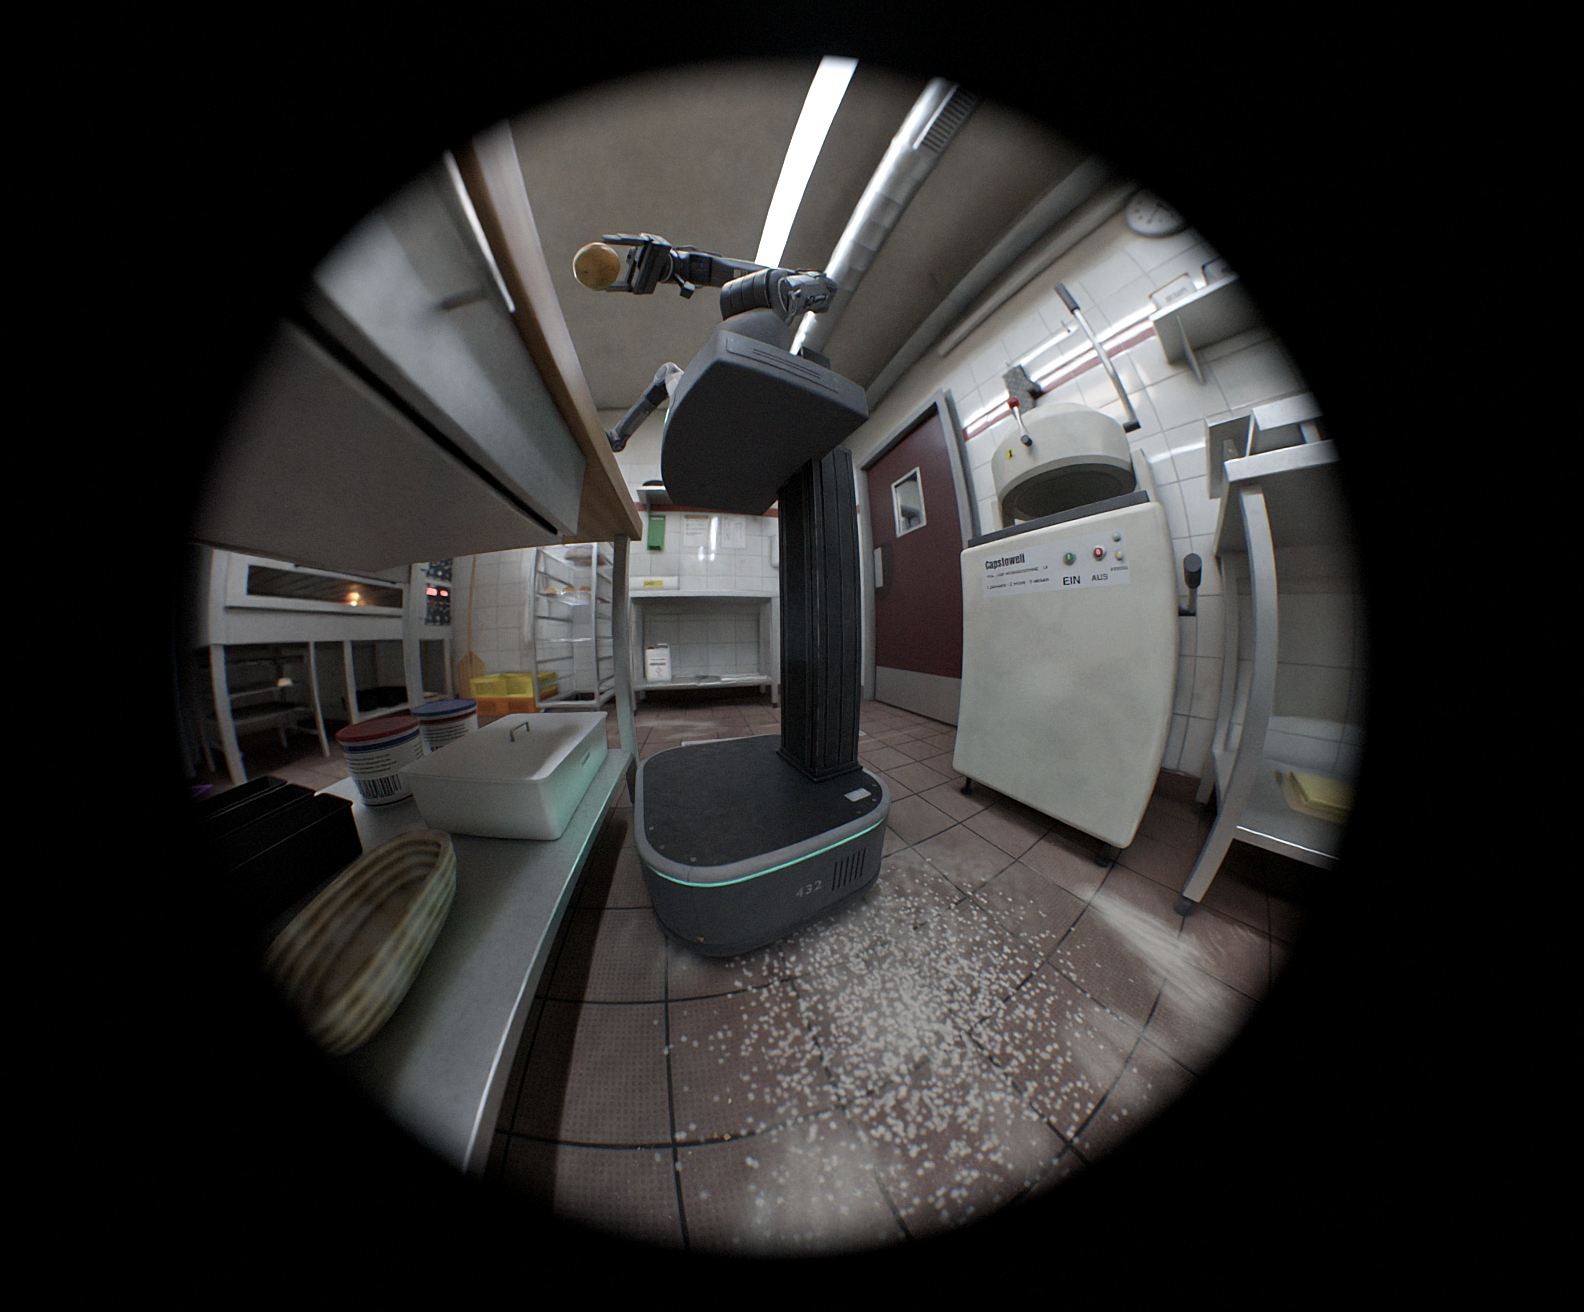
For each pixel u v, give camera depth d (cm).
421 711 40.8
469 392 9.1
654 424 207.8
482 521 21.6
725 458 47.4
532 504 22.9
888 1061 14.0
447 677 137.4
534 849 29.5
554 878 25.5
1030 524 52.5
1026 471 51.4
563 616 202.2
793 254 72.6
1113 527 31.8
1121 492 40.4
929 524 153.0
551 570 195.8
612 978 25.1
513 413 14.6
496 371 10.6
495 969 11.0
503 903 18.8
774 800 45.9
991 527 112.4
